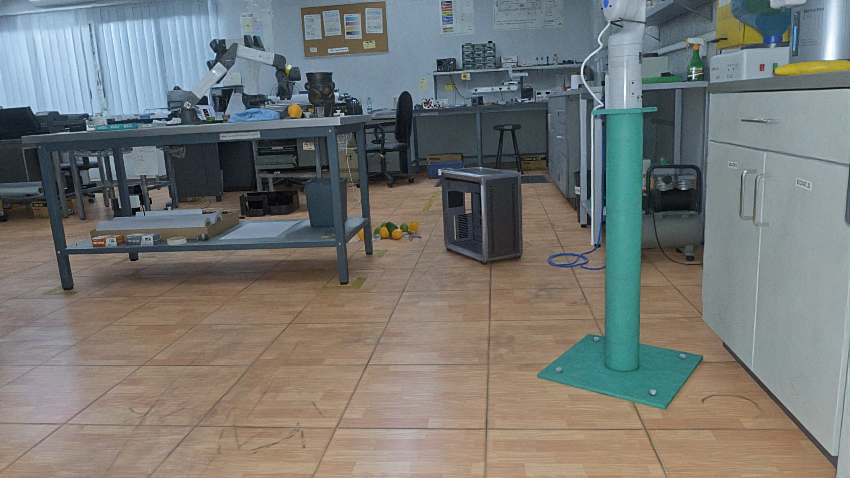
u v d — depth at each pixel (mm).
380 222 4500
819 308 1233
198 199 6302
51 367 2114
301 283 3001
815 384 1256
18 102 8089
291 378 1926
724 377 1763
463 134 7620
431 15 7358
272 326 2411
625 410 1612
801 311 1309
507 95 7461
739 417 1542
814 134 1231
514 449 1462
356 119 3054
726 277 1746
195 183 6102
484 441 1504
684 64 3622
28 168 6949
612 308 1792
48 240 4536
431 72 7501
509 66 7195
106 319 2609
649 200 3053
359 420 1641
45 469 1478
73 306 2824
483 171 3274
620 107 1664
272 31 7599
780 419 1519
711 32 3080
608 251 1773
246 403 1773
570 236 3693
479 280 2882
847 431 1068
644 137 4344
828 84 1160
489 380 1836
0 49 7959
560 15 7196
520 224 3190
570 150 4420
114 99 7950
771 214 1442
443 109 6814
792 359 1356
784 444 1411
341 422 1636
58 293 3055
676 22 3747
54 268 3614
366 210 3463
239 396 1820
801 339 1312
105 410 1773
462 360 1991
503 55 7367
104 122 3374
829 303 1194
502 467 1392
